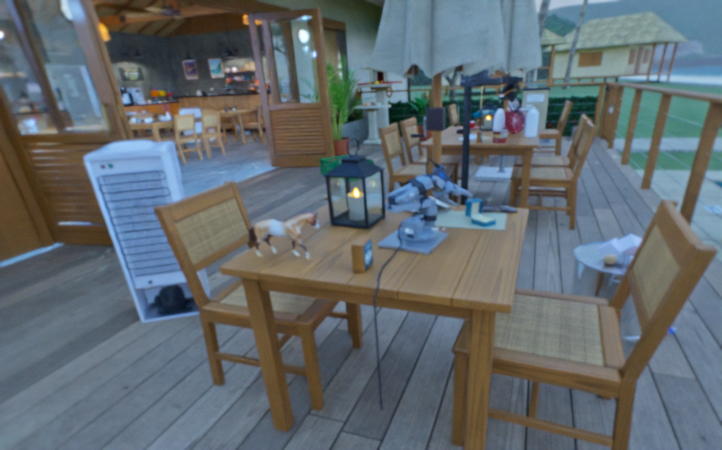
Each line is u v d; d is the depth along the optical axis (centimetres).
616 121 619.7
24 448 146.3
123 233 202.0
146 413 158.5
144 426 152.4
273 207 418.5
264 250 128.8
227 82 1307.2
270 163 654.2
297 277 109.9
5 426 156.5
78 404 165.1
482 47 183.7
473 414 112.9
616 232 310.9
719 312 204.9
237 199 175.7
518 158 387.5
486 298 94.8
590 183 448.5
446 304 97.3
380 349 189.7
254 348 194.9
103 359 192.1
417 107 866.6
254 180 542.2
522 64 424.3
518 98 838.4
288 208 412.6
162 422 153.8
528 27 415.0
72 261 307.3
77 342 206.3
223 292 161.7
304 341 142.6
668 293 96.1
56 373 184.2
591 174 486.7
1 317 233.8
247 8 526.5
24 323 226.3
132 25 1212.9
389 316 216.0
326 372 176.3
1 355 199.3
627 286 134.4
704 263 89.7
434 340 194.2
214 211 163.7
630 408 110.2
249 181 538.0
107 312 233.2
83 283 270.6
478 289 98.9
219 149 830.9
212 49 1327.2
